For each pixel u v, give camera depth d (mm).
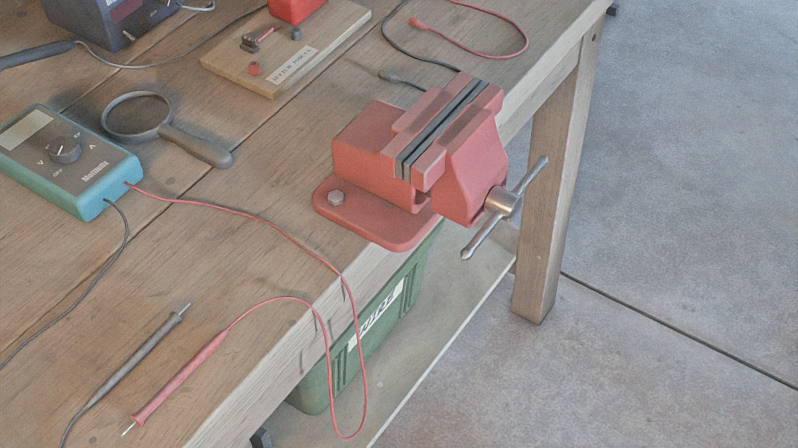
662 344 1856
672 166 2189
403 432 1737
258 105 1072
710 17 2574
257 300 883
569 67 1331
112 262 914
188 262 916
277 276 902
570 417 1751
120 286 898
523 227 1700
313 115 1058
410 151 836
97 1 1076
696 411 1754
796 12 2581
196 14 1197
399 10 1189
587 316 1906
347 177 958
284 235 937
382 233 918
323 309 899
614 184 2154
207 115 1062
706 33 2526
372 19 1178
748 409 1755
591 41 1353
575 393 1785
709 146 2232
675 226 2064
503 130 1210
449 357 1846
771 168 2179
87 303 885
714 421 1739
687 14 2585
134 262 918
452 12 1184
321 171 997
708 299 1928
